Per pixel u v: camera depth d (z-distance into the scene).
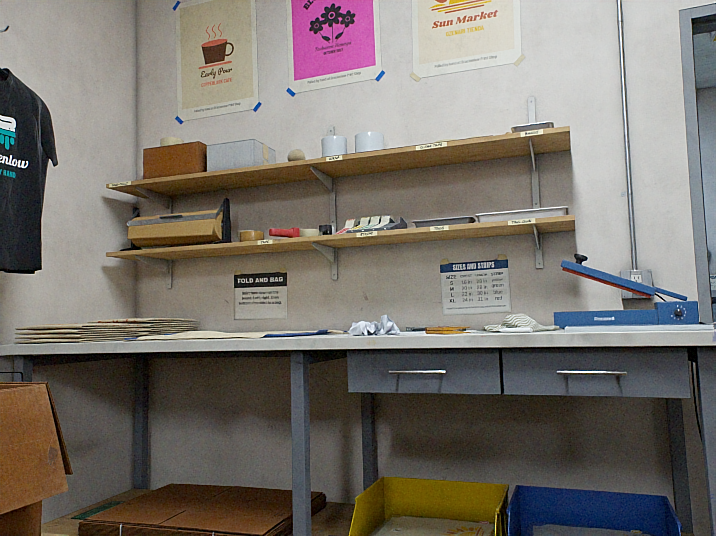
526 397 2.434
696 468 2.224
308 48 2.875
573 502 2.064
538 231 2.404
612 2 2.438
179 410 2.967
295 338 1.916
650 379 1.610
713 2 2.320
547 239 2.451
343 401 2.690
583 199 2.418
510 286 2.486
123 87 3.106
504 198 2.520
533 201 2.469
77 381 2.717
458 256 2.566
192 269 3.003
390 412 2.615
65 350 2.214
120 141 3.060
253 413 2.833
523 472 2.418
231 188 2.929
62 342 2.287
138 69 3.202
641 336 1.588
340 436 2.682
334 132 2.801
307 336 2.115
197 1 3.105
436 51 2.664
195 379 2.950
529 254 2.470
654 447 2.273
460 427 2.512
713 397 1.561
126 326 2.485
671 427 2.179
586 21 2.466
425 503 2.228
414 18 2.709
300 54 2.887
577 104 2.452
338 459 2.678
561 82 2.480
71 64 2.793
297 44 2.896
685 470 2.156
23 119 2.208
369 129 2.744
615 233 2.370
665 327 1.602
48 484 0.984
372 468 2.531
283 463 2.764
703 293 2.258
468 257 2.552
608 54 2.428
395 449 2.596
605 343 1.615
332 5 2.849
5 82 2.154
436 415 2.548
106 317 2.901
